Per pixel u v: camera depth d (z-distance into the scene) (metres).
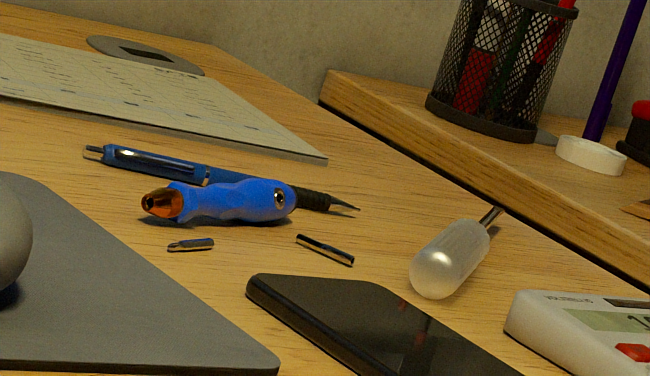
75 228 0.702
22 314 0.588
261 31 1.283
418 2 1.354
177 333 0.619
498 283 0.852
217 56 1.218
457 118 1.258
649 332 0.773
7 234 0.573
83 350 0.573
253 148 0.958
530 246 0.953
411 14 1.355
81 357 0.567
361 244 0.841
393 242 0.865
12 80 0.917
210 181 0.848
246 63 1.285
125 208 0.770
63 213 0.717
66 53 1.031
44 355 0.558
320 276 0.764
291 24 1.295
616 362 0.722
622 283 0.938
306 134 1.054
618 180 1.250
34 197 0.726
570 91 1.478
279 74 1.305
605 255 1.095
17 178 0.745
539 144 1.293
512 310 0.765
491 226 0.971
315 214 0.869
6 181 0.736
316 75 1.325
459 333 0.747
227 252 0.754
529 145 1.274
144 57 1.114
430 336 0.695
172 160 0.838
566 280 0.903
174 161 0.838
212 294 0.690
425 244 0.882
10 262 0.573
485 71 1.272
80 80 0.971
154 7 1.226
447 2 1.370
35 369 0.554
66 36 1.112
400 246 0.861
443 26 1.376
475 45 1.251
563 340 0.743
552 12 1.240
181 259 0.722
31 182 0.746
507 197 1.165
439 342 0.691
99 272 0.657
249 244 0.777
